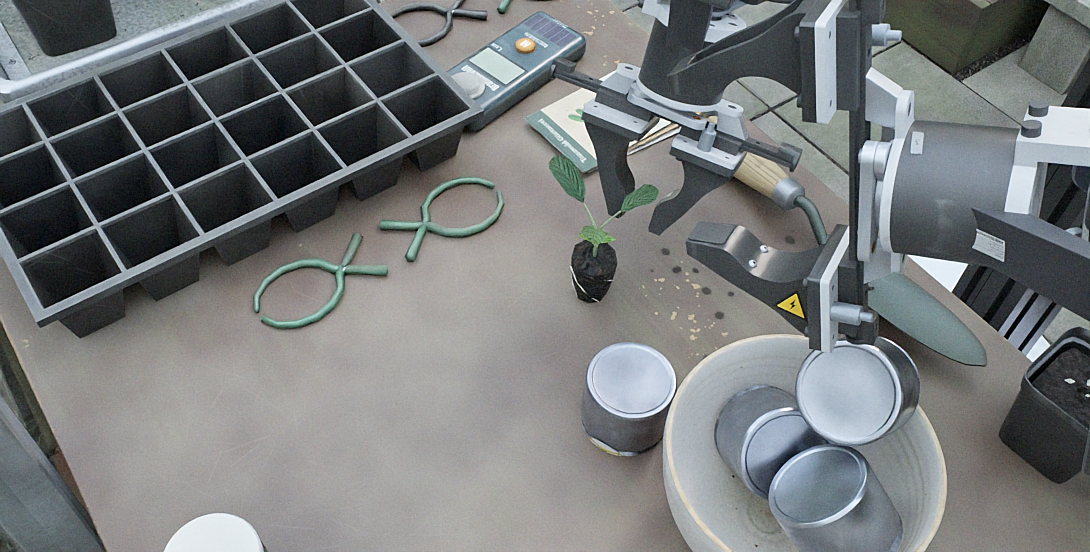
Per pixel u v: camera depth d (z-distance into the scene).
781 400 0.606
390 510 0.646
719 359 0.613
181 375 0.705
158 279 0.723
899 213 0.401
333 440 0.676
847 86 0.399
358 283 0.758
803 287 0.457
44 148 0.766
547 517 0.646
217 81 0.822
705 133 0.635
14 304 0.739
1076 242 0.356
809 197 0.822
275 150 0.768
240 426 0.681
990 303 0.860
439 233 0.785
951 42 2.107
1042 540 0.644
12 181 0.766
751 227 0.801
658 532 0.641
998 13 2.069
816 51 0.382
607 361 0.662
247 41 0.875
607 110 0.663
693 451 0.638
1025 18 2.172
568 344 0.728
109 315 0.721
